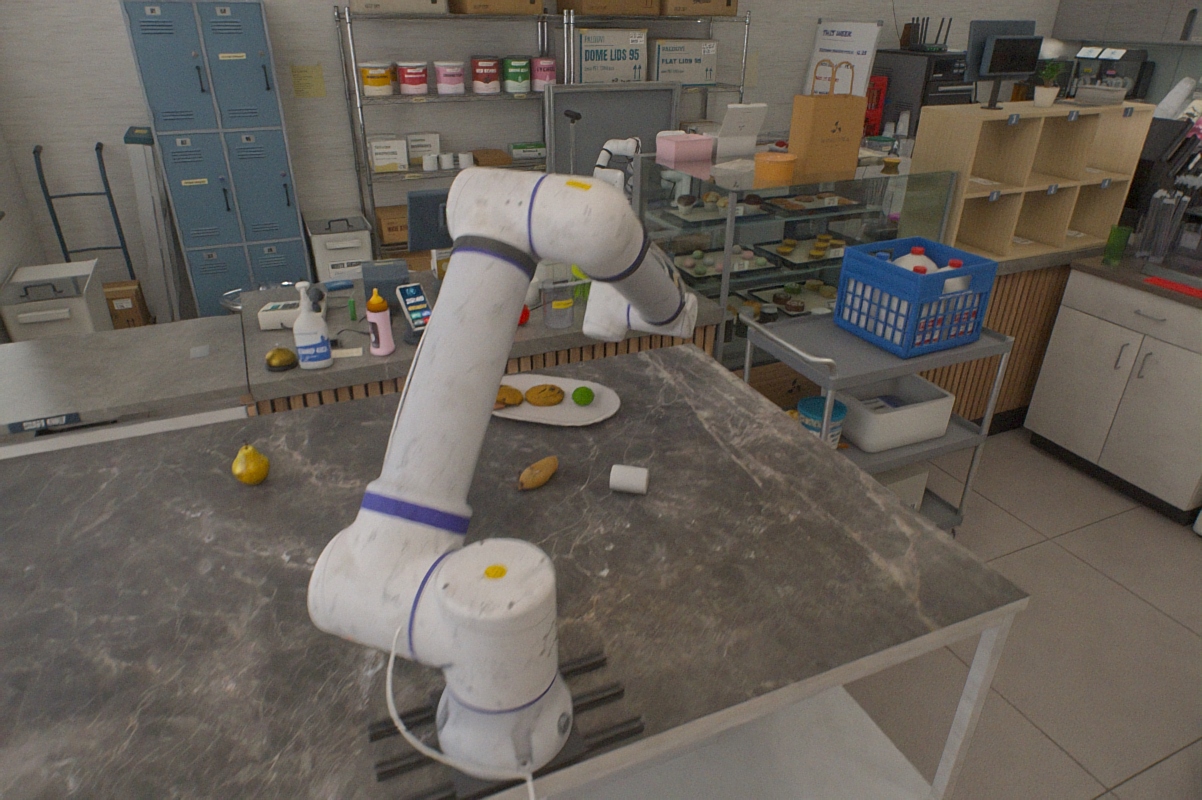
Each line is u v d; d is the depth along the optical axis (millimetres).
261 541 1551
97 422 3696
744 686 1237
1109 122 3290
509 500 1689
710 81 4861
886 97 5659
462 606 954
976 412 3563
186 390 2021
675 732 1169
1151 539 2983
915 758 2101
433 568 1031
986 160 3133
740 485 1754
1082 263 3164
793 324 2647
